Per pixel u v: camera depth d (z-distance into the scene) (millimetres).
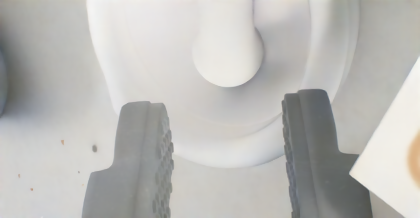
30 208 373
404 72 218
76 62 315
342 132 238
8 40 343
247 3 199
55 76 327
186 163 289
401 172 107
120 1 229
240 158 204
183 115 228
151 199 132
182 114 228
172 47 240
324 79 180
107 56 228
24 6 327
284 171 259
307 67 182
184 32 241
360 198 126
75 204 346
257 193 270
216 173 280
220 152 208
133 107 157
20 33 335
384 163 109
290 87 215
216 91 235
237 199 277
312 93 155
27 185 368
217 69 216
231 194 278
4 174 380
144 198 132
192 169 288
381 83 224
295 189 135
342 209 124
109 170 139
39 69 333
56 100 332
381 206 237
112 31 229
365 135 233
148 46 237
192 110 230
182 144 217
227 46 210
